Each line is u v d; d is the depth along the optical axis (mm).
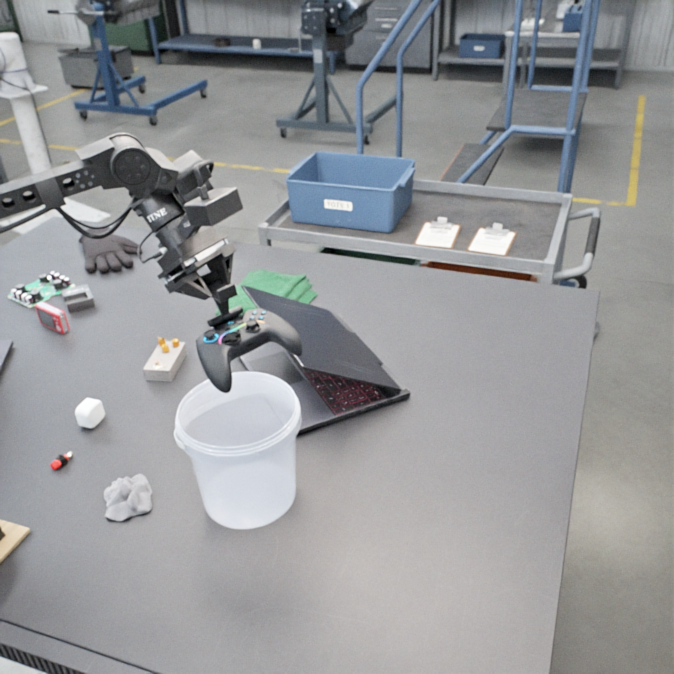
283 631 1065
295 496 1290
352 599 1106
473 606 1089
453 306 1819
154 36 7962
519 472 1321
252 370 1587
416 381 1562
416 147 5519
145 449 1410
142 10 6180
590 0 2347
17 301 1912
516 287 1888
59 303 1903
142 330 1777
